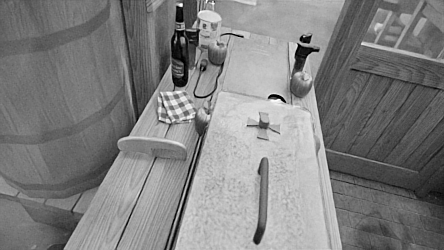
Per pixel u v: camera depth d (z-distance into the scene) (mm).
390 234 1478
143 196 554
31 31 622
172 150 614
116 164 600
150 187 571
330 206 601
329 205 603
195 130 711
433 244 1473
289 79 962
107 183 563
